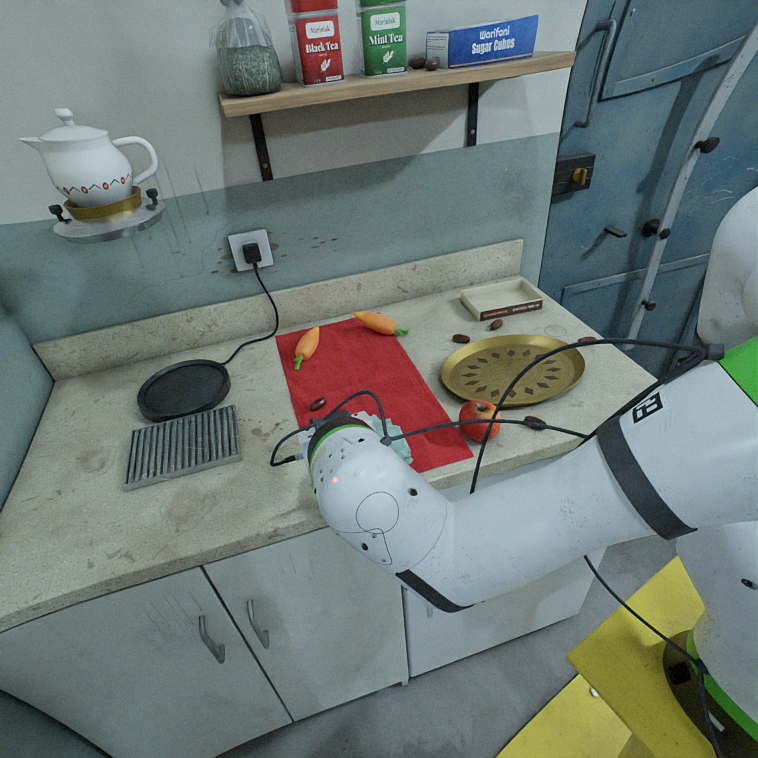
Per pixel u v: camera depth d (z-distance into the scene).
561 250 1.430
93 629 0.739
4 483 0.832
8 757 0.778
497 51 0.832
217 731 1.096
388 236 1.138
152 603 0.745
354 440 0.510
